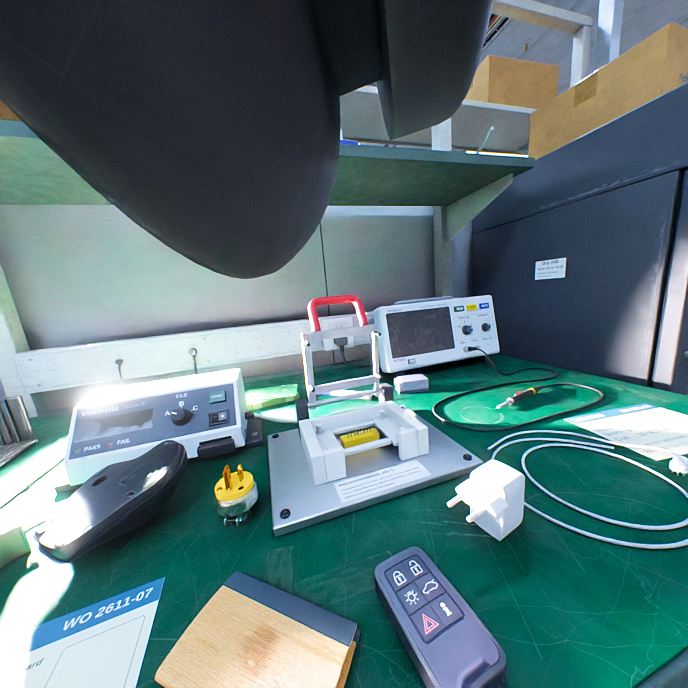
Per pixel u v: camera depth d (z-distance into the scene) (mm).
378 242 851
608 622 162
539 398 468
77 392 682
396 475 292
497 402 467
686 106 442
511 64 1022
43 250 617
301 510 256
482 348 671
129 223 656
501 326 846
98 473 281
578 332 642
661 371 517
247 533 248
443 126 784
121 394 385
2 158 388
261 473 333
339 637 156
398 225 861
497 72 1013
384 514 255
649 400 426
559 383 516
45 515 295
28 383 588
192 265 710
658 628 157
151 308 699
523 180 713
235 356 706
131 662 164
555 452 322
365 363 804
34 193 502
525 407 440
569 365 672
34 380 590
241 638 159
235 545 237
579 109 642
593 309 606
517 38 2365
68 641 177
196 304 728
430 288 935
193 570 218
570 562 198
